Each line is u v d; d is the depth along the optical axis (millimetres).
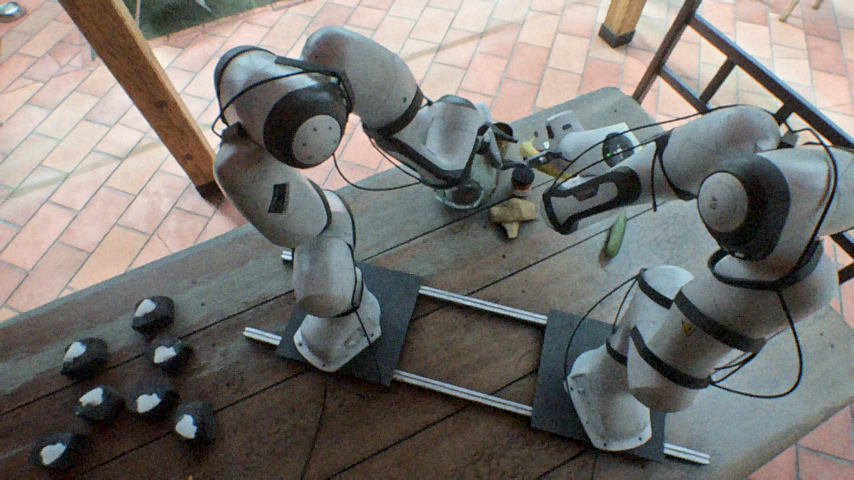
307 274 780
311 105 529
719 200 499
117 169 2442
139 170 2432
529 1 3147
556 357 1087
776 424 1026
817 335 1130
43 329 1162
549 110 1531
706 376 684
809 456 1694
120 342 1143
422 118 891
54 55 2935
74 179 2408
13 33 3068
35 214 2301
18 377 1099
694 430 1024
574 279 1217
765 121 552
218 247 1279
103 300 1201
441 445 1017
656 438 993
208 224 2257
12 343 1143
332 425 1040
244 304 1192
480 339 1138
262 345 1137
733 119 559
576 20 3036
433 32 2983
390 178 1394
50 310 1188
